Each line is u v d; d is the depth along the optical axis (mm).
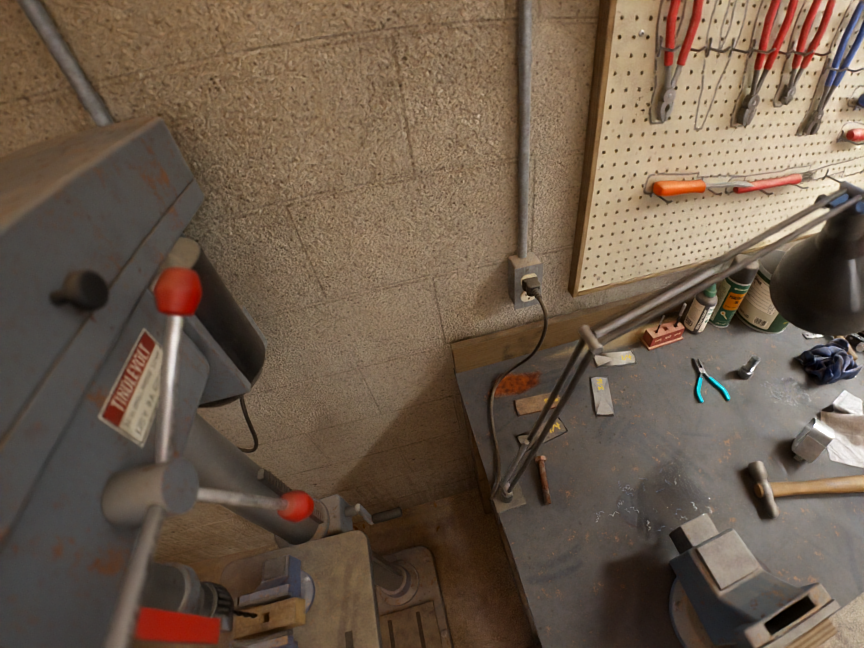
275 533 552
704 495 617
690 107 581
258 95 413
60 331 194
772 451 665
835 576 499
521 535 591
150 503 221
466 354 811
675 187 648
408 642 1061
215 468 404
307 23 381
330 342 726
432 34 430
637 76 520
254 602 443
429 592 1176
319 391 812
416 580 1191
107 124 361
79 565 188
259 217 517
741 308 924
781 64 569
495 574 1258
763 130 660
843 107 679
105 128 333
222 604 342
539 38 469
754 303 876
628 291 913
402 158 530
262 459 925
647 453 686
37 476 161
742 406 745
